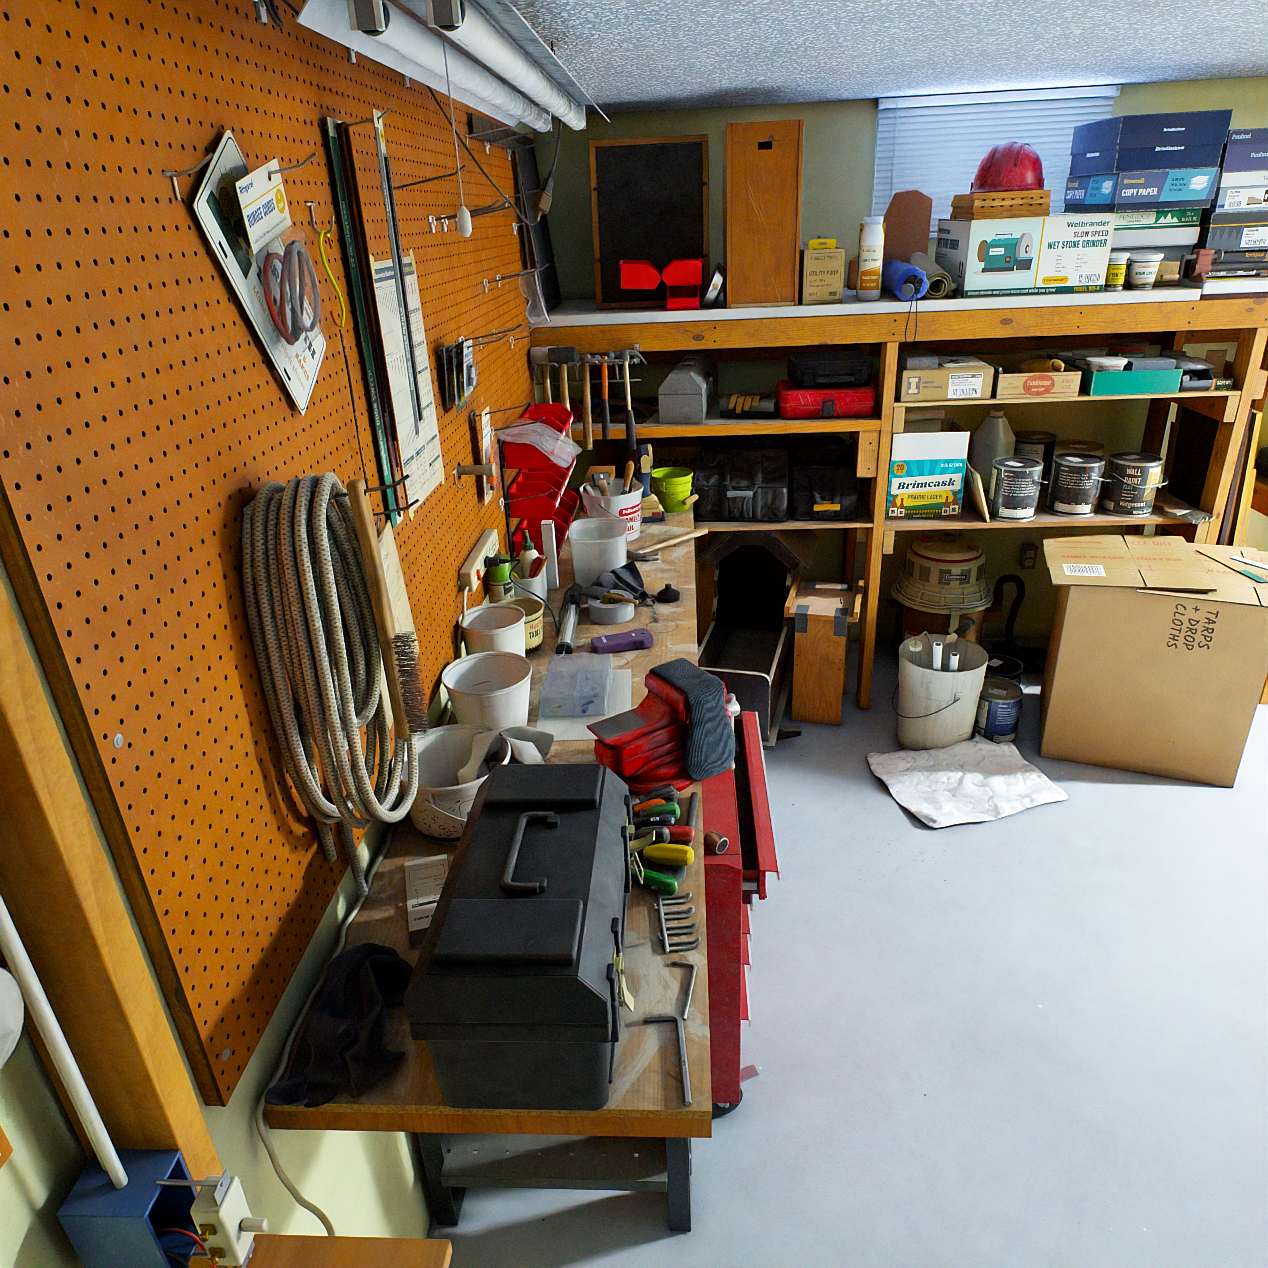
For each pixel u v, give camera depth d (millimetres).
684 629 2261
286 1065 1130
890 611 3984
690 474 3101
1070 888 2549
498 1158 1685
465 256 2108
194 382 938
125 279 825
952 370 2944
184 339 921
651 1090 1080
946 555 3458
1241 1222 1710
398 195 1621
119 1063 724
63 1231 758
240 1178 1050
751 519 3241
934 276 2839
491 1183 1659
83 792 792
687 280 2883
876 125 3180
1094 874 2597
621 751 1581
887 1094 1988
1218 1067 2012
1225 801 2876
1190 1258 1656
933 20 1807
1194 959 2295
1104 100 3093
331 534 1109
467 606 2067
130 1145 769
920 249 3238
